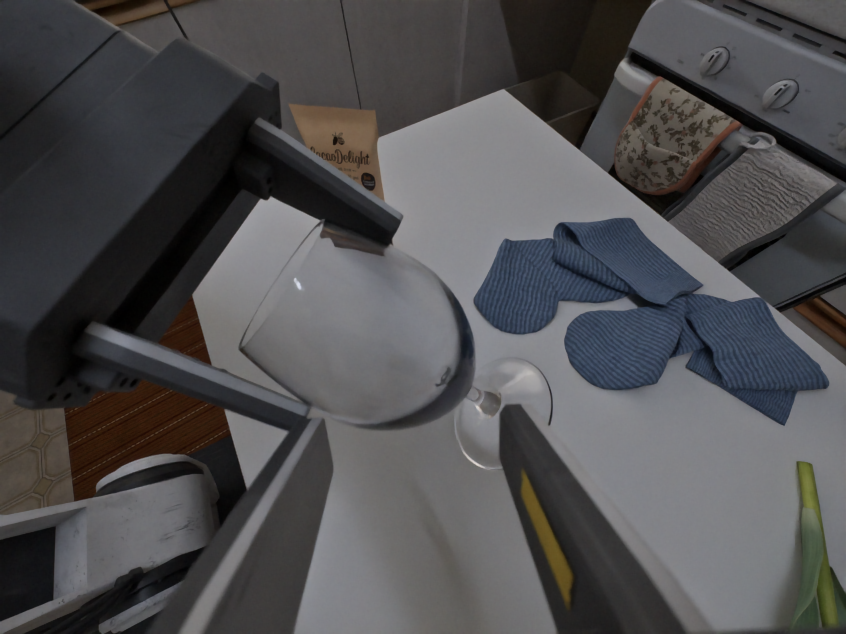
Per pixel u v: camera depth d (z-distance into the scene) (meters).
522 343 0.349
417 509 0.284
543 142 0.492
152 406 1.118
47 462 1.053
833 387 0.316
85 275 0.072
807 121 0.493
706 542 0.265
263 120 0.106
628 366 0.323
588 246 0.383
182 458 0.493
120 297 0.087
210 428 1.077
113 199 0.076
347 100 1.020
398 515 0.282
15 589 0.327
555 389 0.326
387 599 0.257
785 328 0.345
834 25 0.428
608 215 0.423
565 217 0.425
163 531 0.409
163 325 0.116
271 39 0.804
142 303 0.103
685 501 0.279
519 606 0.252
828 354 0.331
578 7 1.162
